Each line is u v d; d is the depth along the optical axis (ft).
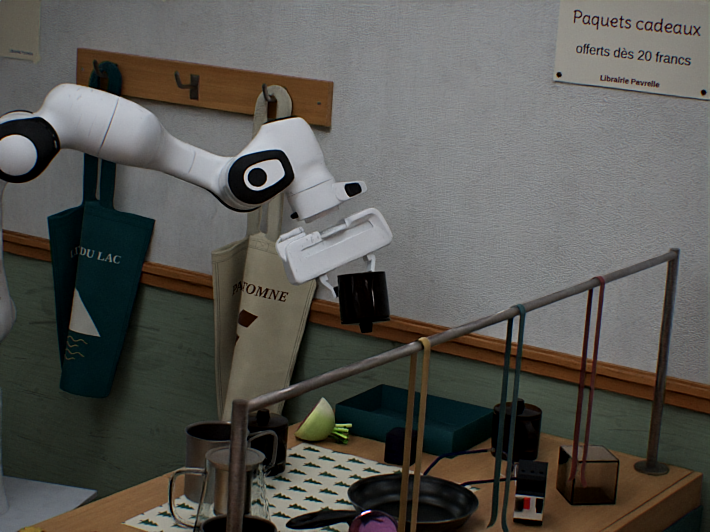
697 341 9.496
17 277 12.467
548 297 7.897
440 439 9.445
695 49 9.215
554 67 9.711
